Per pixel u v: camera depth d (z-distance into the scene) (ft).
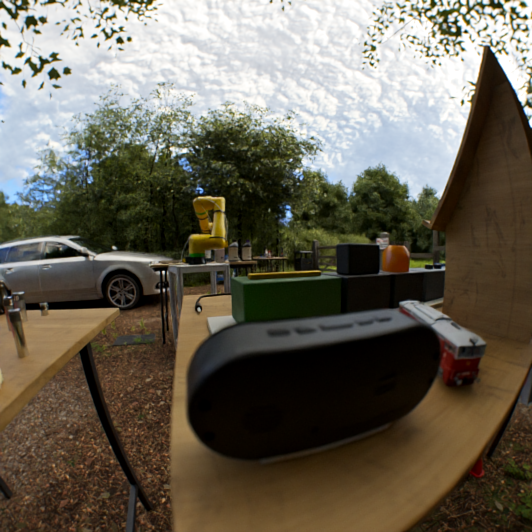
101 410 1.373
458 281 0.937
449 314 0.989
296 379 0.303
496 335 0.712
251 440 0.298
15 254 9.557
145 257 11.958
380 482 0.250
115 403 3.501
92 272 10.375
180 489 0.256
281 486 0.274
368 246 1.202
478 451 0.232
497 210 0.689
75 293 10.187
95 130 20.479
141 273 11.446
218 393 0.281
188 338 0.994
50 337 0.831
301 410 0.310
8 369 0.463
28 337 0.774
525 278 0.580
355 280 1.124
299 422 0.312
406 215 56.180
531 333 0.538
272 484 0.279
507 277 0.670
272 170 24.257
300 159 24.531
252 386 0.290
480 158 0.715
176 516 0.201
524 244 0.577
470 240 0.855
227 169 20.371
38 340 0.767
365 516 0.192
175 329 6.169
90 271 10.332
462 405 0.380
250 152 20.860
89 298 10.581
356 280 1.127
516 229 0.608
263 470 0.312
